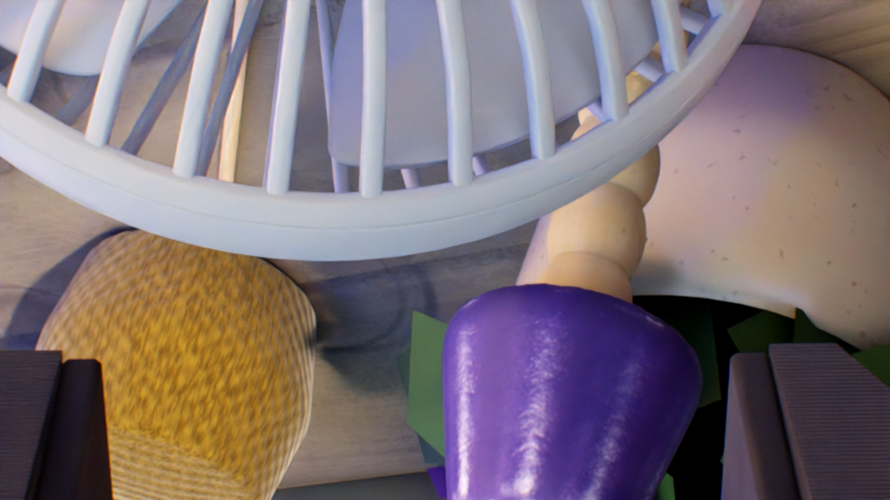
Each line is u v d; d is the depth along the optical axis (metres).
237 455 0.684
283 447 0.701
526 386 0.430
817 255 0.530
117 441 0.679
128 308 0.687
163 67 0.647
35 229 0.733
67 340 0.692
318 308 0.734
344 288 0.724
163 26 0.630
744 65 0.570
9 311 0.781
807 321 0.527
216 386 0.682
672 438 0.441
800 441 0.121
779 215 0.533
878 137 0.559
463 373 0.440
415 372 0.543
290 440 0.704
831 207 0.537
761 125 0.547
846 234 0.535
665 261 0.531
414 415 0.547
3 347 0.808
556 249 0.461
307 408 0.710
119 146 0.684
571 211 0.461
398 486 0.824
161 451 0.678
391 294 0.717
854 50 0.575
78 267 0.747
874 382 0.127
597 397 0.429
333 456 0.815
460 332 0.444
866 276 0.533
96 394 0.128
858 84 0.575
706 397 0.525
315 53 0.625
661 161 0.547
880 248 0.538
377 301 0.723
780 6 0.567
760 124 0.548
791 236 0.530
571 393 0.429
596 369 0.430
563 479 0.425
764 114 0.550
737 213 0.533
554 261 0.459
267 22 0.618
